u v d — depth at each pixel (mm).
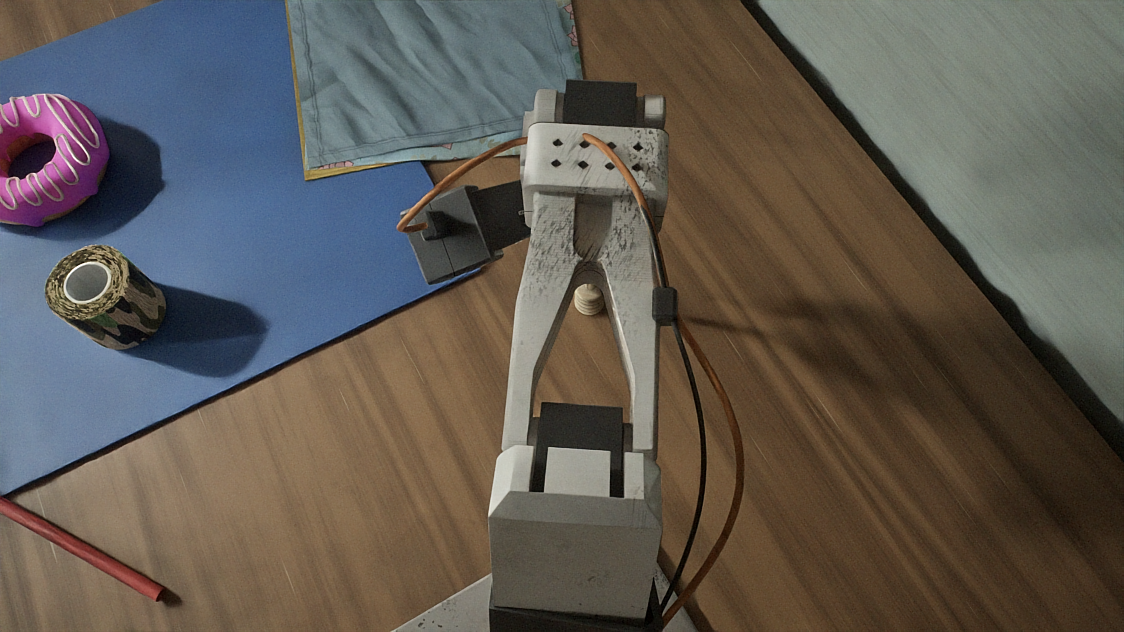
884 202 576
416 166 587
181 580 475
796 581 473
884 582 472
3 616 468
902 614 465
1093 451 502
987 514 487
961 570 475
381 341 535
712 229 568
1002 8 454
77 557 481
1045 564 476
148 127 602
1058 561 476
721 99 613
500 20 642
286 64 625
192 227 568
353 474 500
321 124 598
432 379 524
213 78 620
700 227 568
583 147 303
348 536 485
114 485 498
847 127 632
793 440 507
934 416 512
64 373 524
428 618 458
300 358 531
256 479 499
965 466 499
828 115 606
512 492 238
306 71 618
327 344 535
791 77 621
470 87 615
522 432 266
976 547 480
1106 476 496
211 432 511
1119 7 394
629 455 248
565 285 288
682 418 513
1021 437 506
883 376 523
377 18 643
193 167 588
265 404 518
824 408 515
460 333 537
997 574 473
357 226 567
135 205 575
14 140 574
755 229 567
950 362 527
